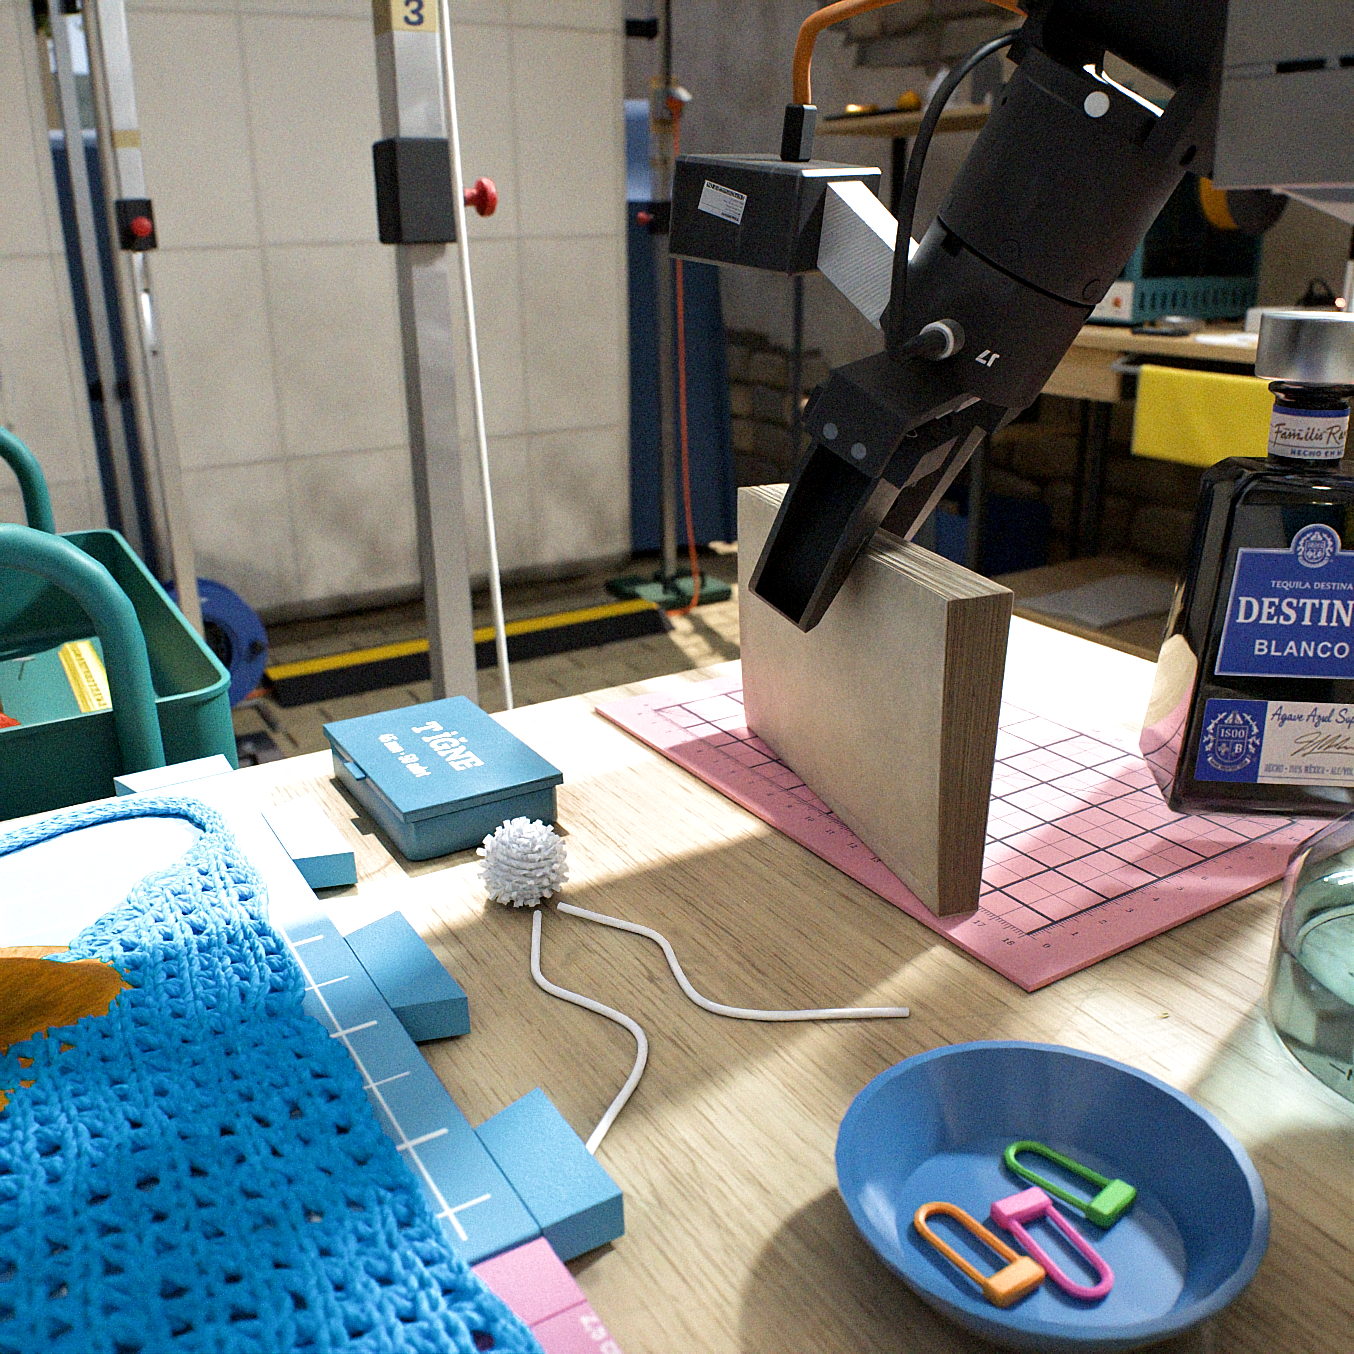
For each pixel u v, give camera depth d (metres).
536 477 3.158
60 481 2.618
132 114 1.910
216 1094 0.294
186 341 2.656
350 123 2.691
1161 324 2.204
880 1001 0.357
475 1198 0.266
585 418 3.165
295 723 2.599
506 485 3.124
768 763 0.510
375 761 0.471
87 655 0.806
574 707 0.582
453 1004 0.338
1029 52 0.345
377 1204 0.261
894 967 0.373
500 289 2.968
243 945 0.355
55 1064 0.306
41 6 2.346
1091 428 3.179
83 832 0.436
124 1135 0.279
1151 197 0.345
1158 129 0.325
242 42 2.541
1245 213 2.212
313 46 2.607
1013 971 0.364
